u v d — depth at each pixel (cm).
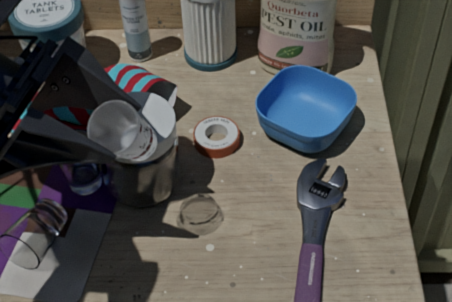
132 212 73.5
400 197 73.7
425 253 159.5
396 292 66.4
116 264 69.4
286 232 71.3
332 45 83.4
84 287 67.8
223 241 70.8
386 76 119.6
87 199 74.6
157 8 90.5
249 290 67.1
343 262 68.8
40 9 81.6
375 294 66.4
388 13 109.6
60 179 76.5
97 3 90.0
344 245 70.0
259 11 90.7
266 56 84.8
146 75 80.3
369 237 70.6
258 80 86.0
